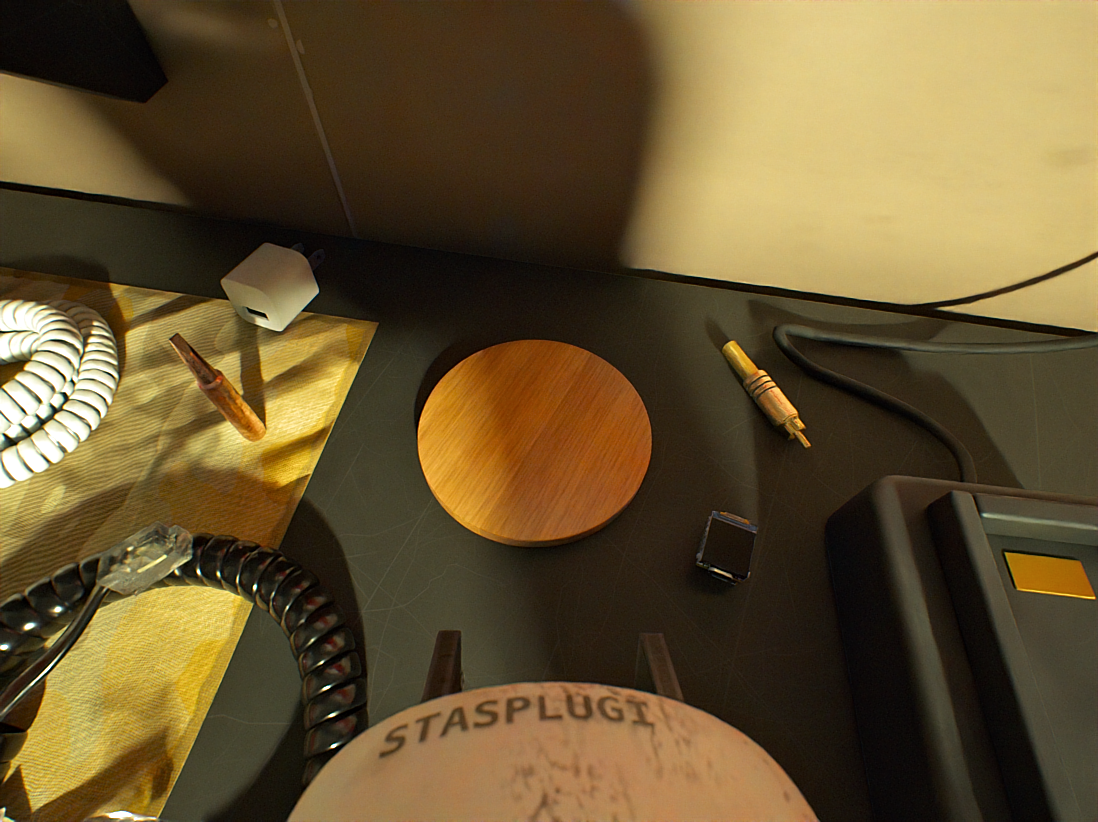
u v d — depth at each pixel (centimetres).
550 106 23.9
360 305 27.5
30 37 19.5
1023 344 24.8
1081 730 14.6
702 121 23.4
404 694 18.1
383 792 6.0
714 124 23.4
